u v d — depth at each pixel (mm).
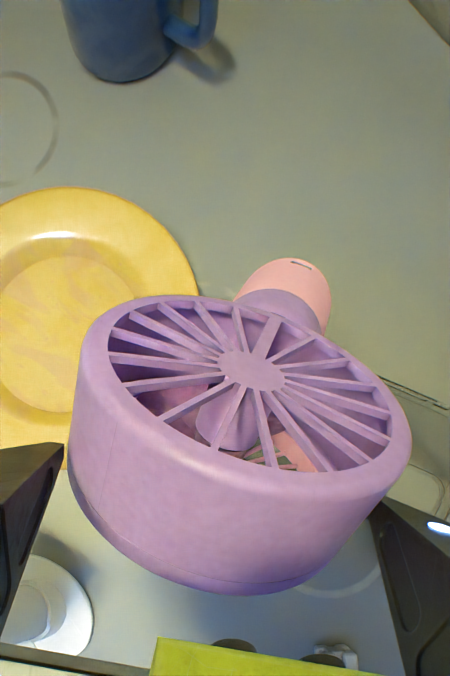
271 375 124
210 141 308
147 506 107
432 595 99
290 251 302
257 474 95
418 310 294
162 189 311
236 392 119
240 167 306
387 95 297
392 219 296
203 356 124
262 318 152
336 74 301
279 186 303
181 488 99
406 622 108
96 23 277
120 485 110
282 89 304
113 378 108
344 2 301
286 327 151
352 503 101
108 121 316
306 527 102
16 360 315
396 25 298
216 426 128
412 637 103
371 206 297
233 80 307
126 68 302
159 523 108
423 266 294
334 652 280
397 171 296
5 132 323
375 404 139
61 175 318
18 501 98
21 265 313
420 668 100
